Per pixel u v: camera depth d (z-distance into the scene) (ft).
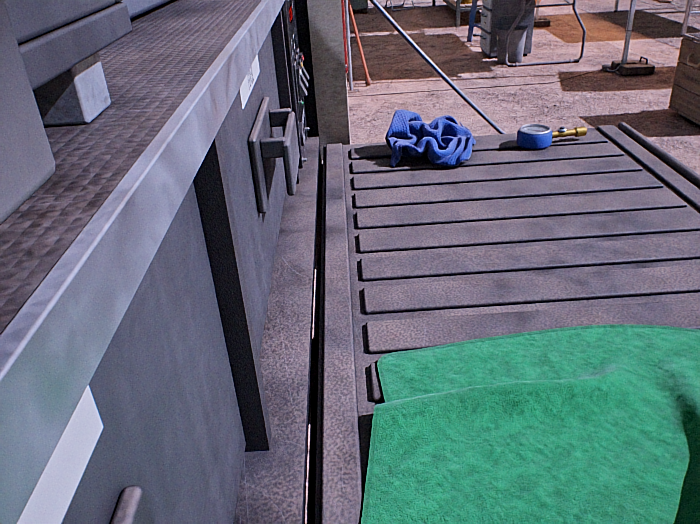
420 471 1.436
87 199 0.619
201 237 1.181
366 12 26.601
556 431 1.518
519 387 1.581
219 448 1.211
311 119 3.679
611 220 2.499
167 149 0.745
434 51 18.744
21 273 0.492
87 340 0.489
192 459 1.017
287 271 2.295
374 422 1.557
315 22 3.348
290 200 2.867
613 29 20.107
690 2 17.913
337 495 1.398
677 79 11.743
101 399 0.678
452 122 3.406
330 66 3.466
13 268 0.500
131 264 0.598
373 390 1.700
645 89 13.759
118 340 0.737
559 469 1.416
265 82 2.355
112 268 0.550
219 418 1.228
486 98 13.887
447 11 25.703
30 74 0.635
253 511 1.374
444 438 1.516
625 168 2.966
